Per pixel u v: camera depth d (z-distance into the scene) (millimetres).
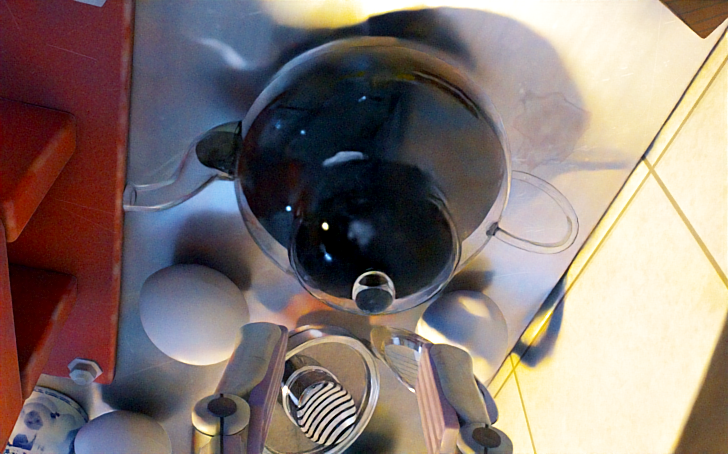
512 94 351
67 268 413
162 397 525
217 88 347
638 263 377
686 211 345
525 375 484
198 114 357
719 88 339
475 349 402
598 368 394
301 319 466
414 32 328
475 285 445
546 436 437
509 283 444
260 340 157
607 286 403
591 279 423
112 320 446
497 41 331
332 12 321
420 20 324
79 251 403
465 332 402
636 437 346
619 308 386
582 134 367
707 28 285
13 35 312
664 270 353
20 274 403
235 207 399
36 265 411
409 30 327
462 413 141
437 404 146
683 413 315
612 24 326
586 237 418
